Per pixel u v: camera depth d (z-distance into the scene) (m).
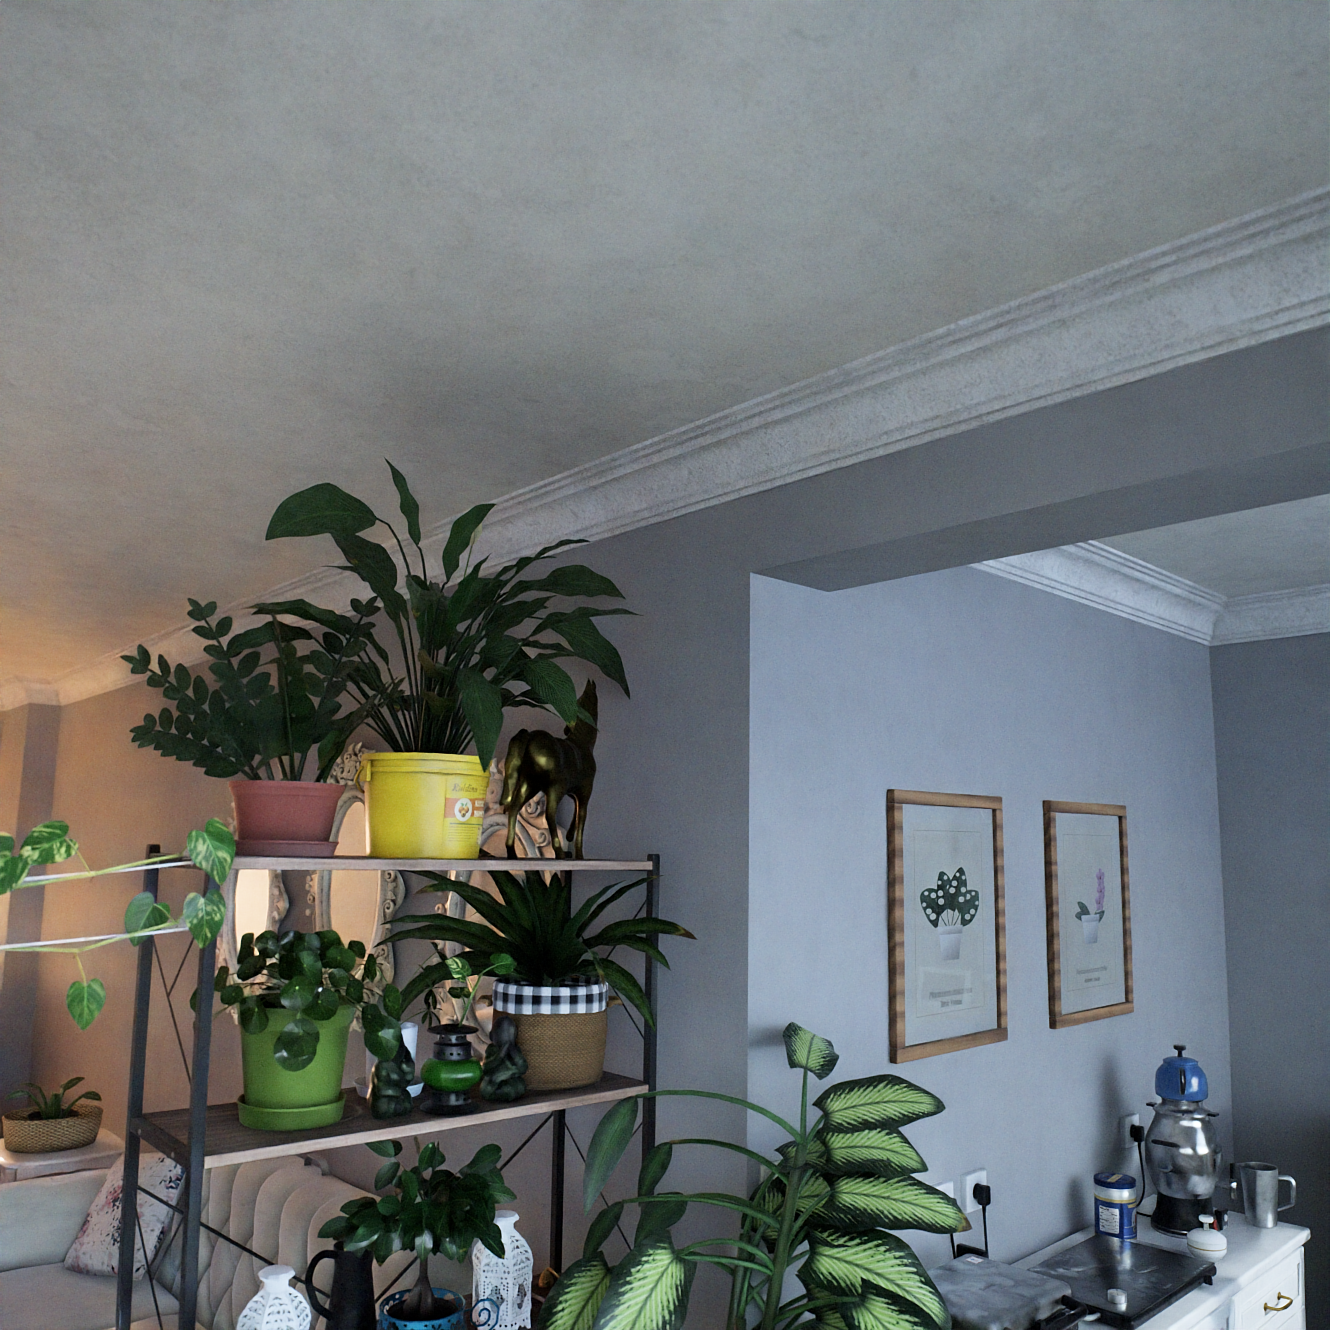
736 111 1.276
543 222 1.520
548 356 1.948
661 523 2.476
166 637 4.681
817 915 2.271
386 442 2.385
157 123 1.301
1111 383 1.696
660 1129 2.240
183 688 1.768
